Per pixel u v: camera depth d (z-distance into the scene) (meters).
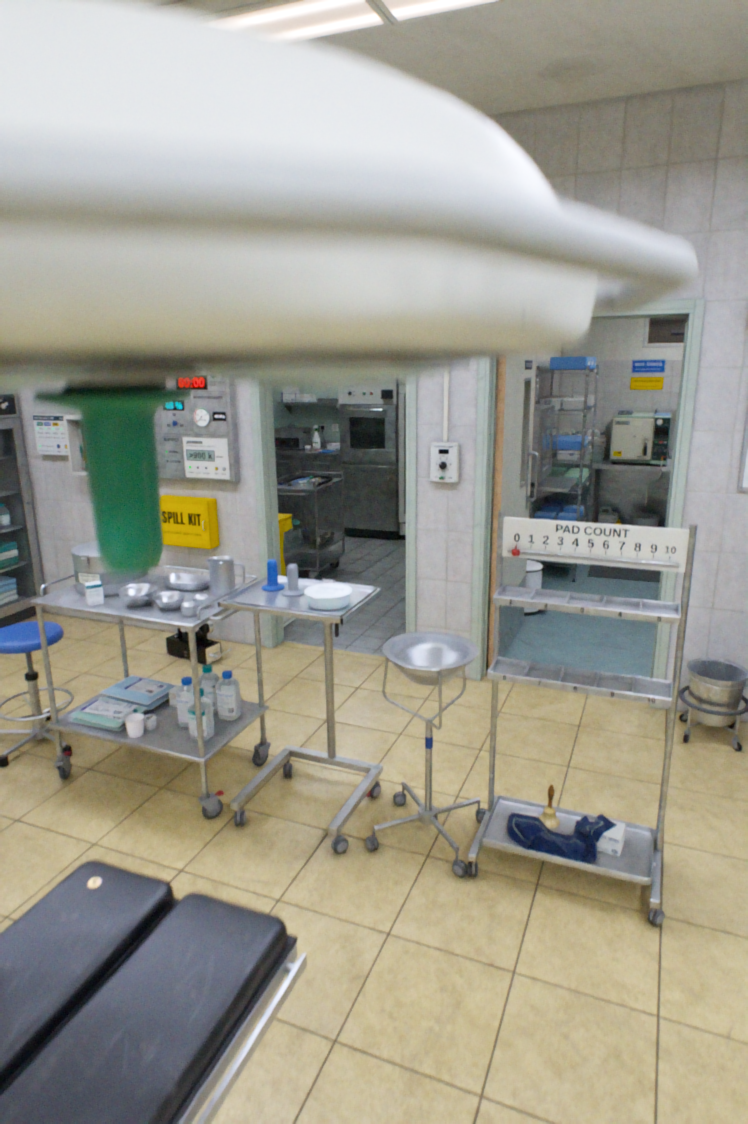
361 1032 2.028
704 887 2.569
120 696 3.333
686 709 3.721
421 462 4.058
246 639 4.855
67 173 0.142
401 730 3.691
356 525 7.745
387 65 2.877
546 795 3.124
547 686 2.400
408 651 2.772
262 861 2.731
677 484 3.561
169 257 0.184
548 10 2.442
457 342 0.261
